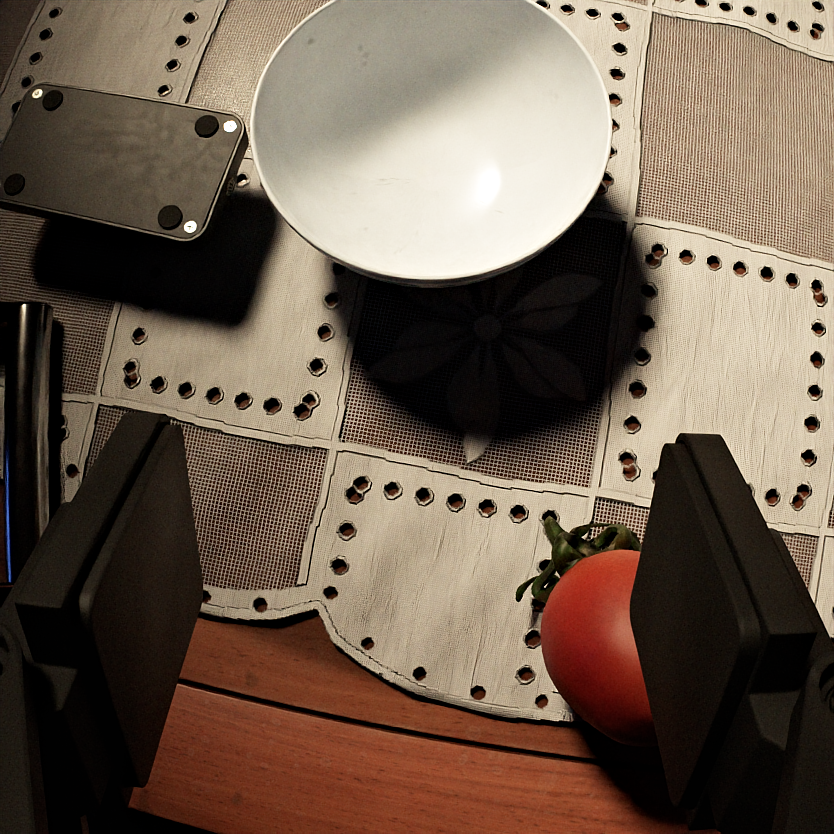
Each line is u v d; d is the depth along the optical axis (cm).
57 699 7.4
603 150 27.3
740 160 33.9
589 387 31.9
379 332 32.8
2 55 35.9
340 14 29.1
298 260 33.1
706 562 8.9
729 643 7.9
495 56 31.1
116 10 35.7
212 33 35.4
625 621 24.3
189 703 30.3
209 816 29.5
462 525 31.1
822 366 31.8
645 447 31.5
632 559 26.1
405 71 32.0
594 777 29.5
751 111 33.9
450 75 32.1
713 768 8.4
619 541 28.2
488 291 32.8
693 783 8.6
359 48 30.8
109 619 8.2
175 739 30.1
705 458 10.1
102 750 8.3
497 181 32.2
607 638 24.2
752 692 7.7
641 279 32.7
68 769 7.6
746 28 34.5
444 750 29.9
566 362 32.0
